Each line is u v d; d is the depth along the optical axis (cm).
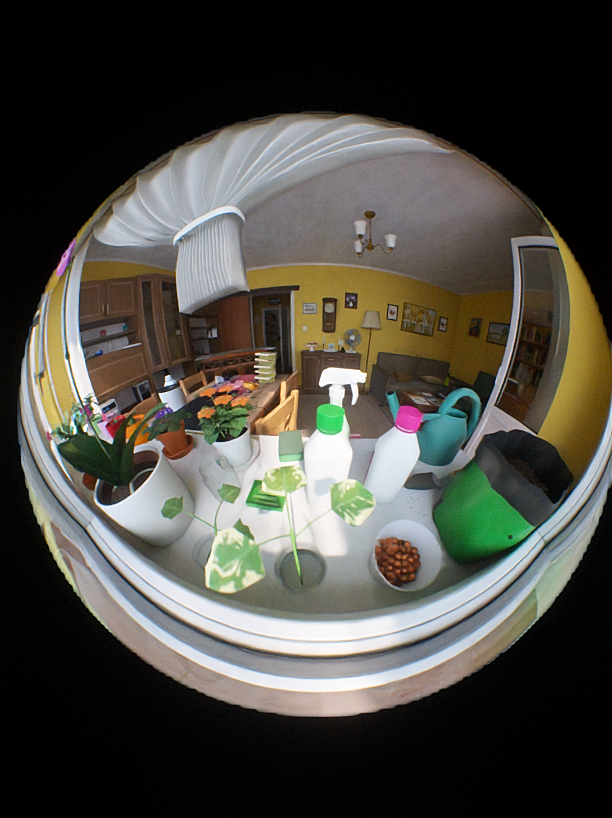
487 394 179.8
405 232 96.2
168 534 15.2
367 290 232.5
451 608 5.1
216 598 8.0
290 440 39.9
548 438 11.2
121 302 64.7
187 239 19.4
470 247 73.2
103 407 68.3
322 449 19.7
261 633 5.2
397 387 229.4
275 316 620.6
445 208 40.7
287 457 36.2
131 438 12.2
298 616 8.0
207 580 6.0
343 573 16.5
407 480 30.2
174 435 31.7
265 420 51.1
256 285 229.3
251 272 215.7
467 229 50.9
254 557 7.8
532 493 6.1
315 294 240.5
